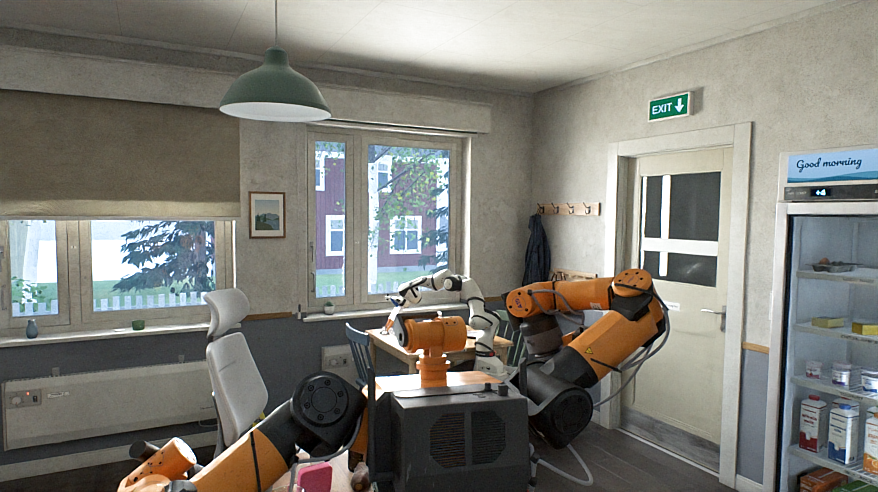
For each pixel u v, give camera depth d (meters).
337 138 4.269
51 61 3.182
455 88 4.547
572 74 4.216
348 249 4.365
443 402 0.835
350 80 4.129
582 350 1.049
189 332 3.717
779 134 3.013
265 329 3.950
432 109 4.337
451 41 3.437
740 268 3.214
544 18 3.016
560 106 4.606
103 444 3.521
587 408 0.989
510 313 1.319
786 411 2.332
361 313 4.280
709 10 2.873
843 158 2.113
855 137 2.690
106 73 3.311
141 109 3.472
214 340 2.393
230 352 2.512
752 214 3.158
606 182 4.161
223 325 2.385
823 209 2.180
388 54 3.734
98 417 3.414
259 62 3.820
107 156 3.401
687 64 3.517
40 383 3.273
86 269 3.552
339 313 4.270
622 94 4.003
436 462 0.811
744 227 3.187
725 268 3.396
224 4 2.860
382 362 4.287
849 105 2.710
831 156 2.150
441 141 4.688
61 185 3.299
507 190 4.850
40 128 3.237
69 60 3.222
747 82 3.168
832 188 2.150
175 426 3.712
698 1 2.754
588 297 1.191
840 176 2.124
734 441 3.269
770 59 3.049
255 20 3.096
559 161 4.632
